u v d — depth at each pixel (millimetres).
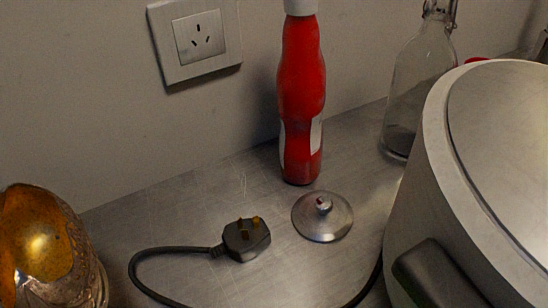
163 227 357
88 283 237
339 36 397
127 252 334
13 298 241
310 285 306
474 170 162
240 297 300
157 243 342
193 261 327
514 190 146
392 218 269
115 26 266
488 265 136
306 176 378
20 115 266
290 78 296
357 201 374
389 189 384
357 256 326
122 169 367
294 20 277
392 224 264
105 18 257
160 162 389
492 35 564
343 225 344
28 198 296
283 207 373
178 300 297
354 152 429
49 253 305
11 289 248
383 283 303
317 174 391
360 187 388
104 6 250
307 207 362
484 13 508
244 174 409
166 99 340
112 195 383
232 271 319
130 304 293
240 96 386
